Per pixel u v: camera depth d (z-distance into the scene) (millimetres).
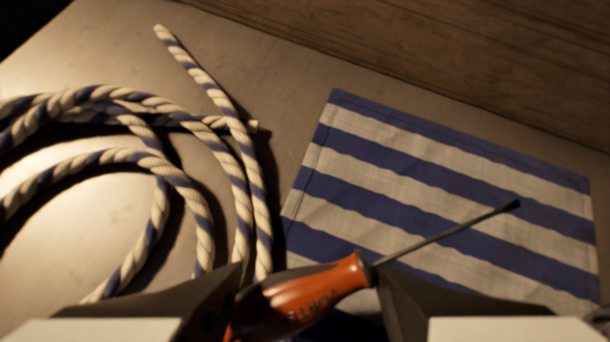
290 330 110
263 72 225
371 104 222
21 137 173
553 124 222
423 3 177
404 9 184
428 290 87
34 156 177
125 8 237
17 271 150
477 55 194
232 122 180
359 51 226
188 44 228
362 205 186
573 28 160
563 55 175
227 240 169
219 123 190
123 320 65
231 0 226
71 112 181
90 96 169
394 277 101
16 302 145
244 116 206
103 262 157
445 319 66
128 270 148
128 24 230
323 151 200
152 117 186
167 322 65
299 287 112
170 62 219
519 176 210
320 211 181
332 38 224
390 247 177
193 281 96
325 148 201
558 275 181
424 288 89
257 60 230
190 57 214
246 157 177
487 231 188
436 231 185
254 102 212
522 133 229
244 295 118
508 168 211
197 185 181
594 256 190
